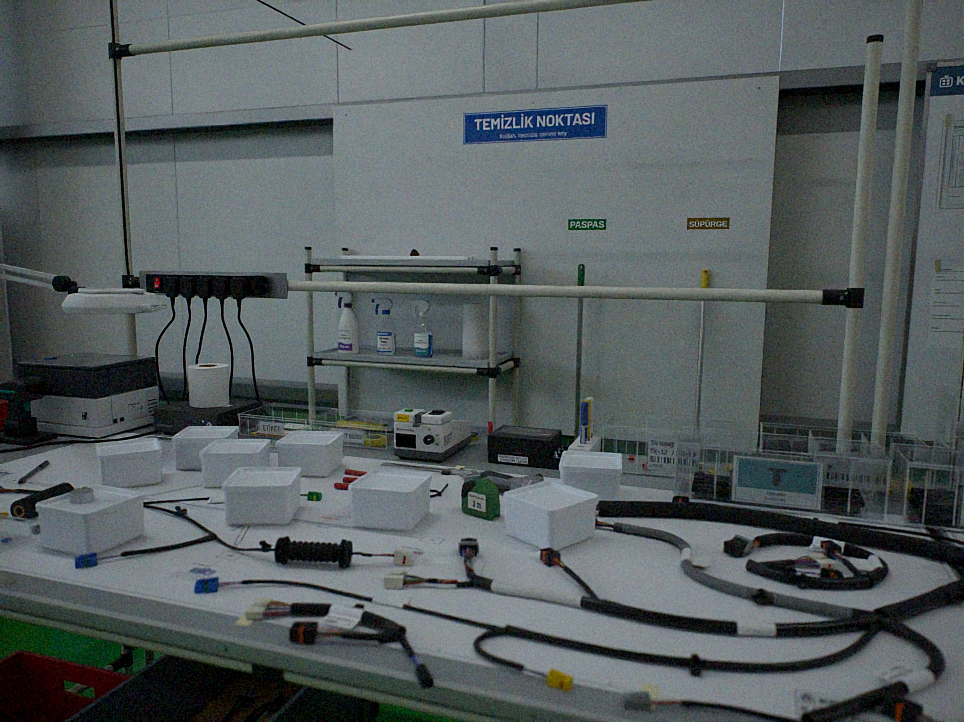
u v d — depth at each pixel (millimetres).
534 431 1714
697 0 3009
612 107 3001
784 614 971
